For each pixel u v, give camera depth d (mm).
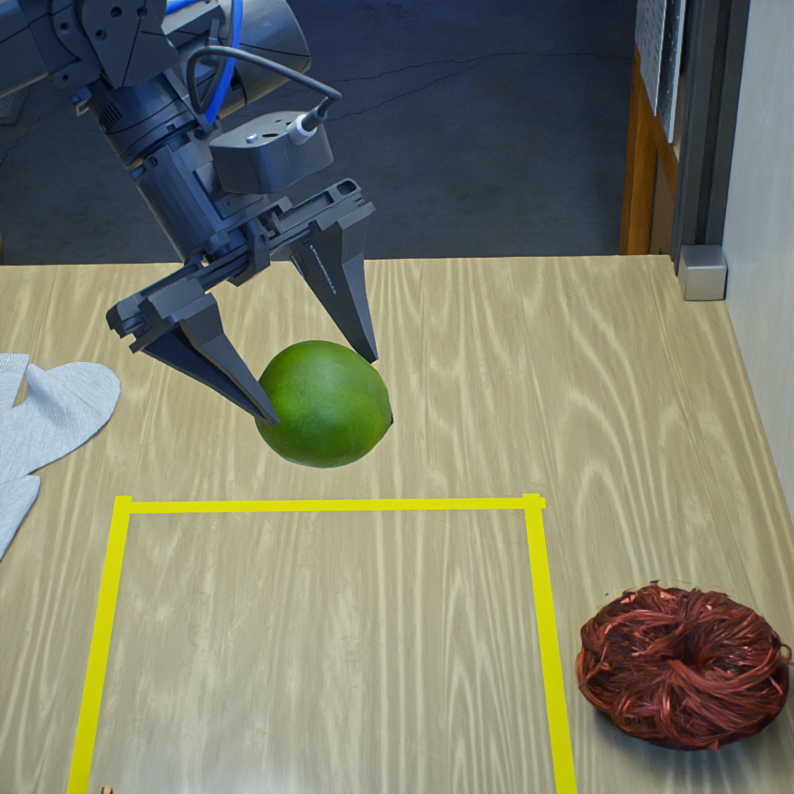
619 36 4122
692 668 1099
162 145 893
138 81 856
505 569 1248
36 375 1396
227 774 1095
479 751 1108
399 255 3327
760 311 1385
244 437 1379
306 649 1184
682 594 1173
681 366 1450
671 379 1435
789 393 1288
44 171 3616
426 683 1157
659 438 1371
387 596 1226
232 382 899
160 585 1239
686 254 1527
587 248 3339
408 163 3625
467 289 1551
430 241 3368
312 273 950
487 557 1259
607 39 4109
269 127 839
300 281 1566
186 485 1330
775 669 1097
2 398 1421
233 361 880
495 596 1225
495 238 3374
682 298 1535
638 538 1274
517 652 1179
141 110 879
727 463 1344
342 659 1176
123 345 1486
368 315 932
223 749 1112
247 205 888
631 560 1254
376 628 1200
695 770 1092
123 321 862
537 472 1338
